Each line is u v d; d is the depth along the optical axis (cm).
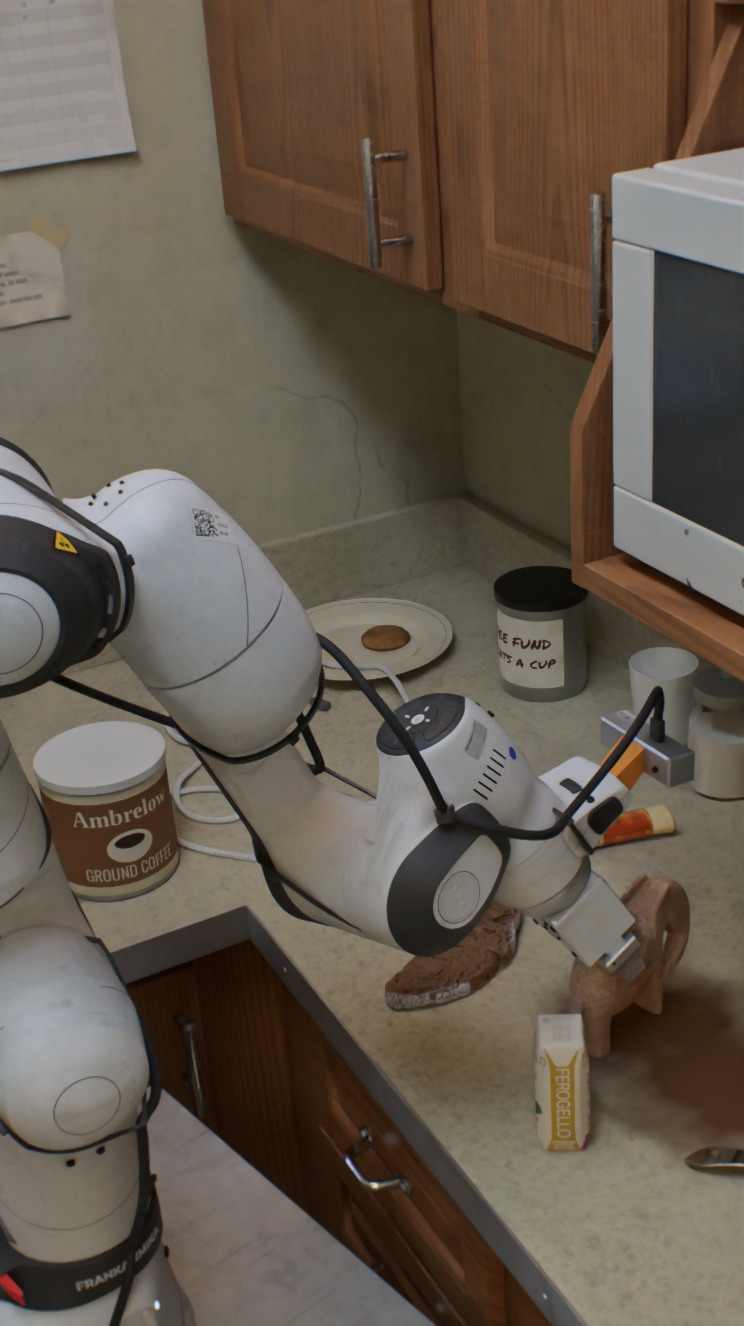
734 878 154.3
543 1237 116.6
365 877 112.4
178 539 94.7
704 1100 127.8
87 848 155.5
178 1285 126.0
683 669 178.2
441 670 197.2
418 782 112.4
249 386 202.5
